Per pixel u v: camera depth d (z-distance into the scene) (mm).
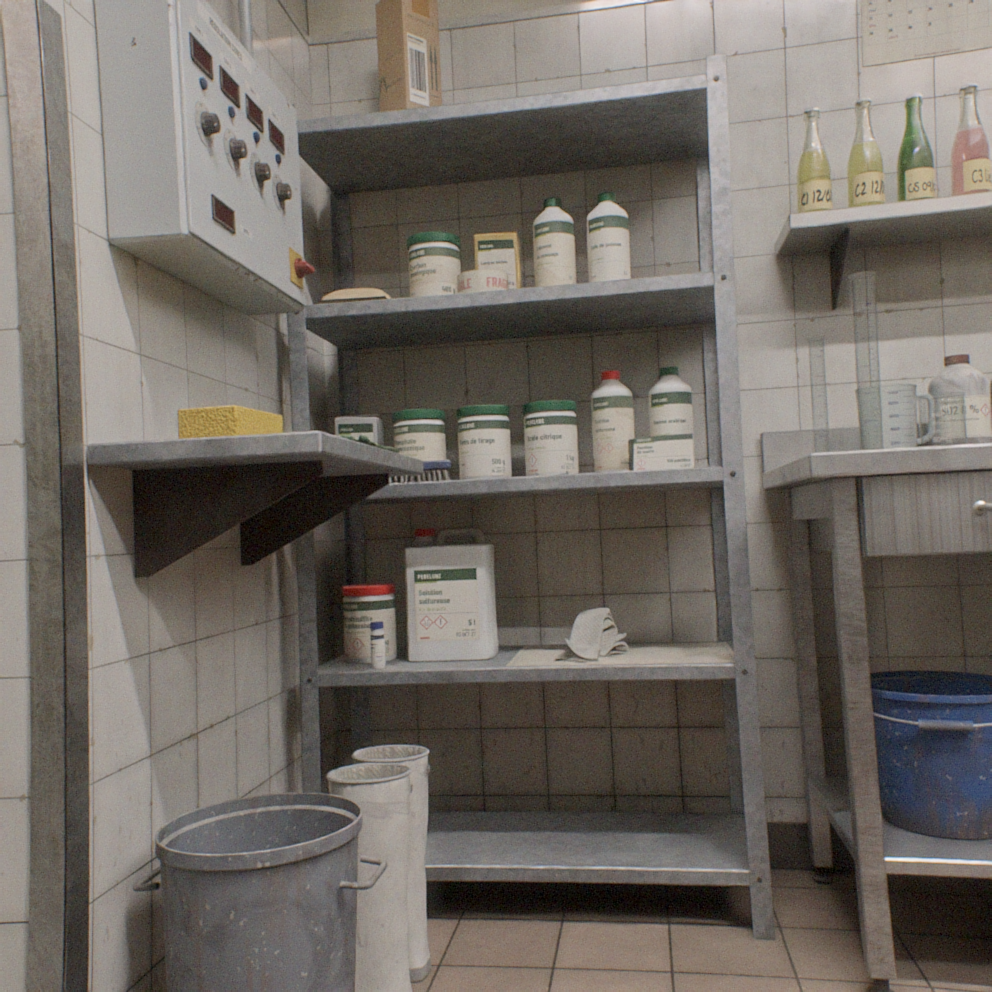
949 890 2072
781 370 2241
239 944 1290
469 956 1823
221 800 1735
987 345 2179
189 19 1484
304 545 2011
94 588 1370
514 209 2348
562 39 2344
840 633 1646
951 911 1968
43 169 1319
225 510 1448
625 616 2276
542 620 2305
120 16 1456
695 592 2253
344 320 2055
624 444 2053
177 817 1470
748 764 1864
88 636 1351
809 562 2132
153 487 1466
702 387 2267
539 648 2213
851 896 2046
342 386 2377
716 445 2248
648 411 2283
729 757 2222
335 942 1355
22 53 1327
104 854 1373
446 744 2330
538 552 2311
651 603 2268
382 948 1603
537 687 2301
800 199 2120
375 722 2358
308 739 1996
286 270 1819
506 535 2324
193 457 1334
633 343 2294
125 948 1421
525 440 2103
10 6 1331
